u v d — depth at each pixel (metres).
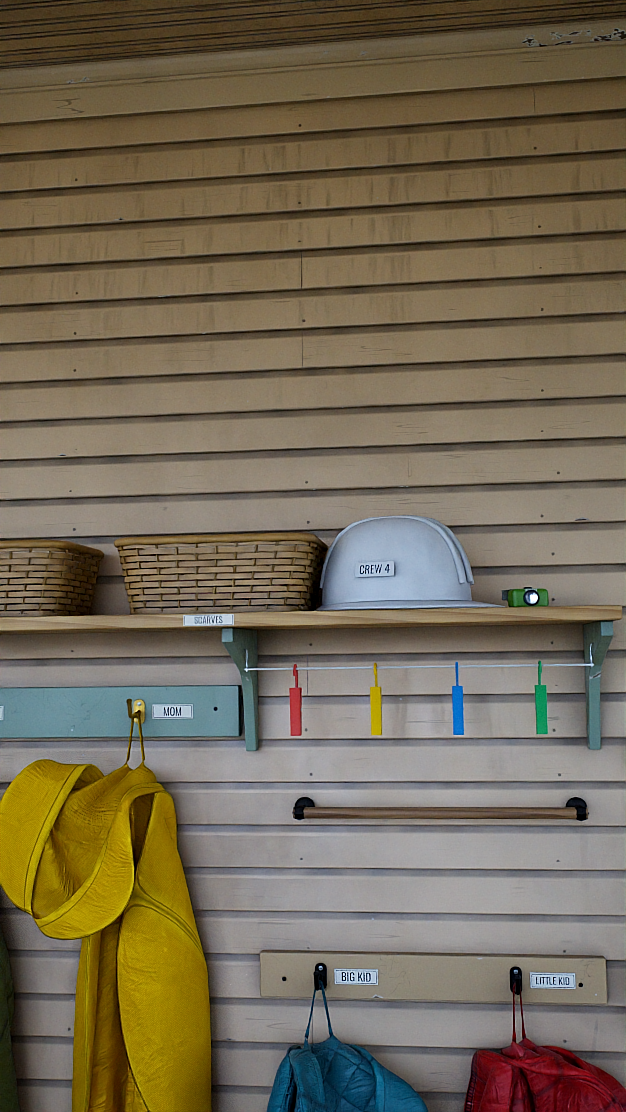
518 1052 1.679
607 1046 1.731
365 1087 1.676
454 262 1.874
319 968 1.771
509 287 1.862
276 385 1.895
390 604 1.587
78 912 1.656
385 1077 1.669
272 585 1.652
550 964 1.732
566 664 1.665
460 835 1.792
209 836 1.841
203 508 1.892
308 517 1.865
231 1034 1.804
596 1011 1.744
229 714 1.828
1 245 1.979
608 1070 1.732
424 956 1.756
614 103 1.862
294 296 1.907
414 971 1.756
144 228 1.951
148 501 1.907
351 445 1.864
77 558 1.739
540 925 1.765
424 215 1.890
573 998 1.723
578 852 1.764
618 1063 1.732
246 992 1.807
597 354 1.828
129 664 1.885
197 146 1.953
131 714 1.790
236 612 1.611
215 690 1.835
